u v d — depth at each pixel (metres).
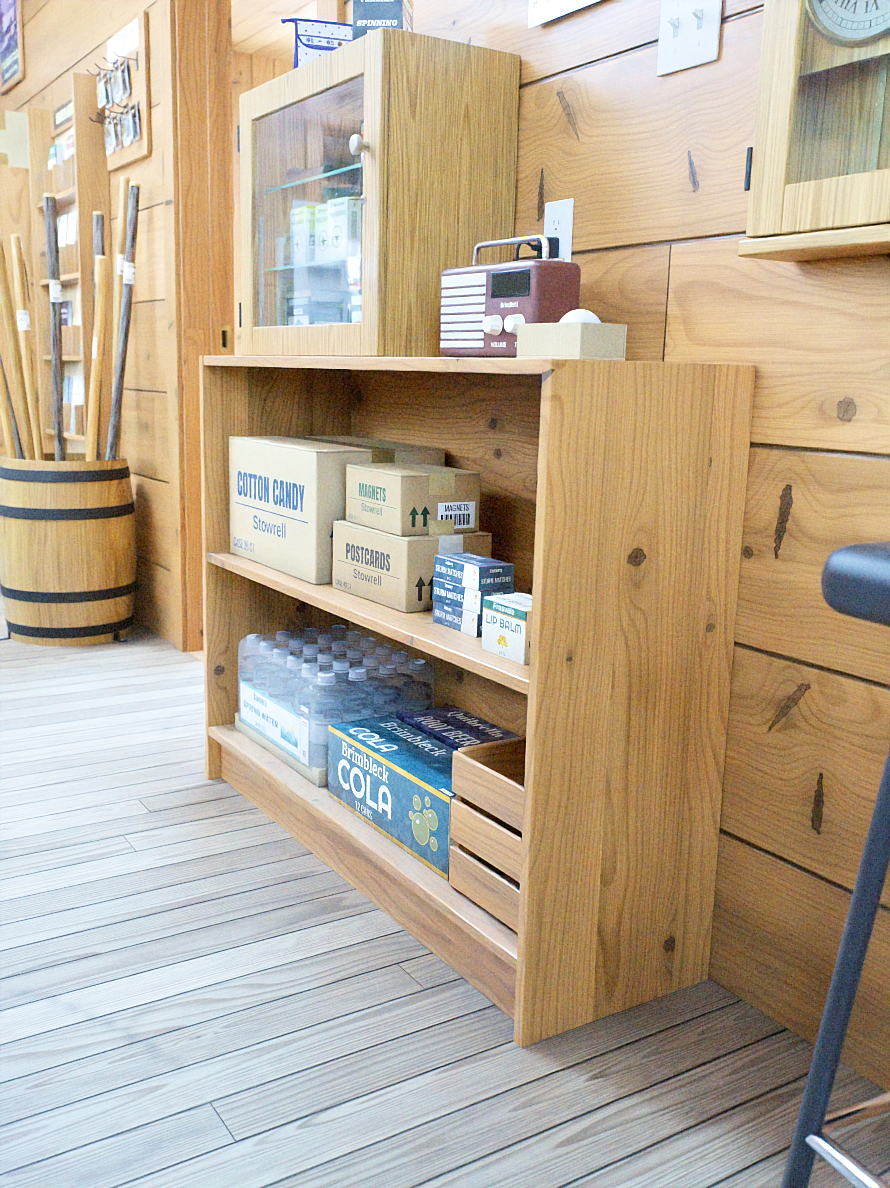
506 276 1.618
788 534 1.489
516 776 1.700
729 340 1.547
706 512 1.506
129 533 3.626
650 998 1.618
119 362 3.536
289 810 2.152
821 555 1.447
